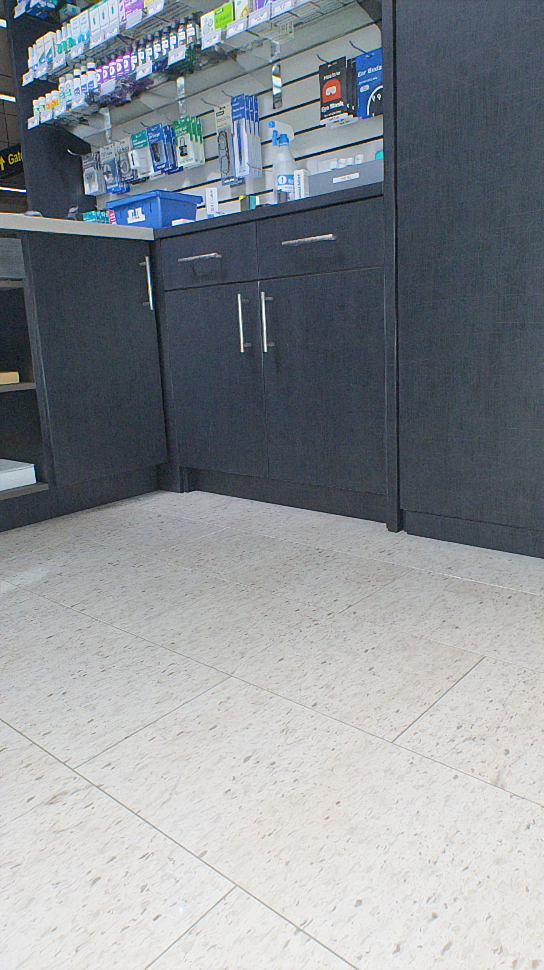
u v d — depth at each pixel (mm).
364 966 596
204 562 1667
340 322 1807
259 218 1914
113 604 1434
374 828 758
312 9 1803
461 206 1526
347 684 1066
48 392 2016
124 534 1939
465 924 632
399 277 1663
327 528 1894
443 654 1145
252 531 1902
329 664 1132
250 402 2085
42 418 2032
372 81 1872
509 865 697
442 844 730
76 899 683
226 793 829
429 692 1030
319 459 1948
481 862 703
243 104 2158
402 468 1766
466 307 1565
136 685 1096
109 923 653
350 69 1920
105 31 2197
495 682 1049
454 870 695
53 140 2695
